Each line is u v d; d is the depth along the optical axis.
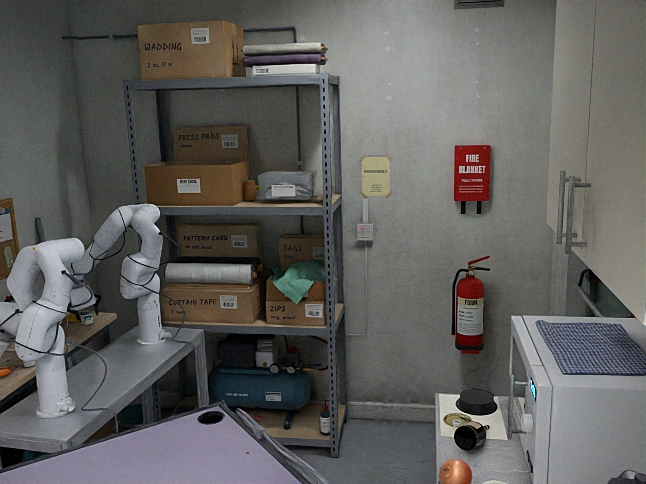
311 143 3.367
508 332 3.415
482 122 3.202
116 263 3.707
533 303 3.359
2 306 2.182
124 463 1.378
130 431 1.506
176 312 3.272
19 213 3.028
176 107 3.445
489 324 3.423
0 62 2.887
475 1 3.075
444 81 3.189
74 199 3.501
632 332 1.693
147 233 2.569
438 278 3.414
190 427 1.523
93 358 2.611
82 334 2.722
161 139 3.447
